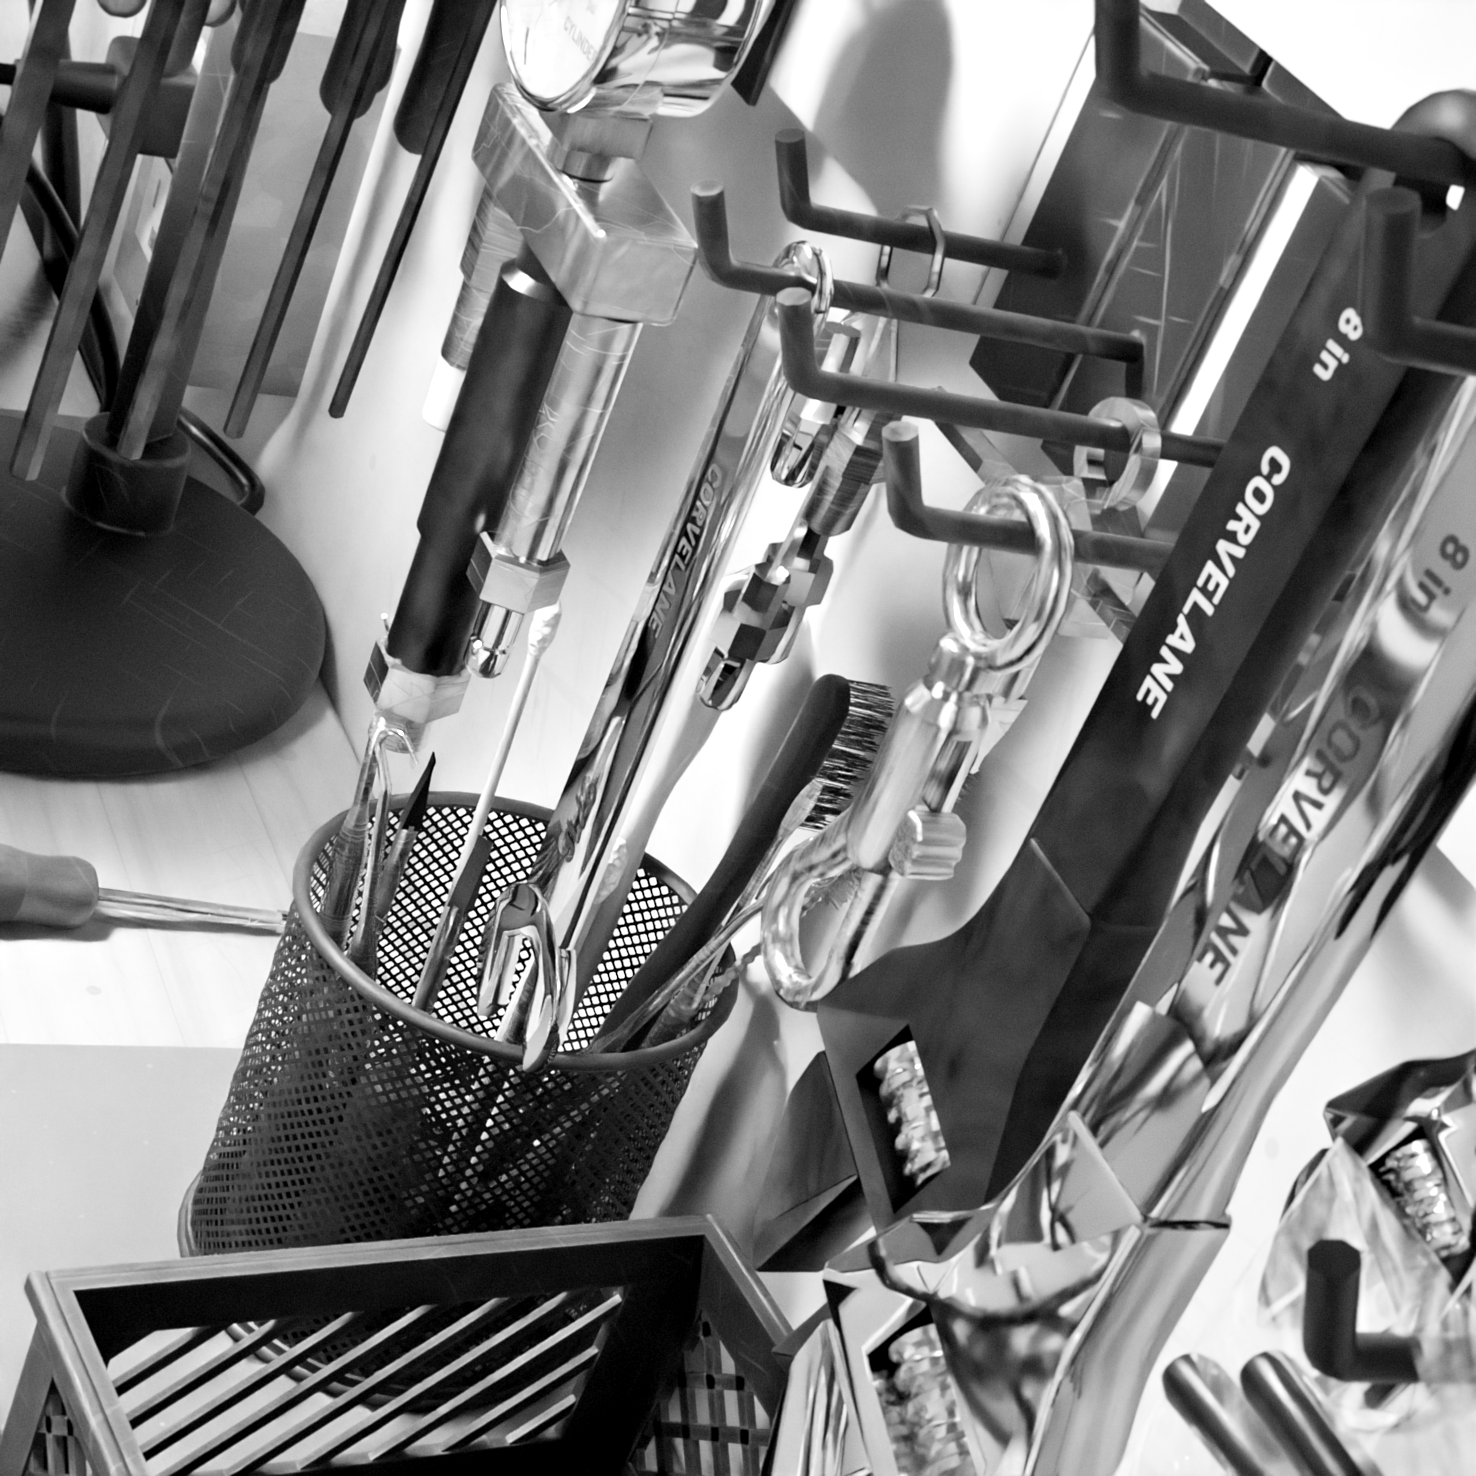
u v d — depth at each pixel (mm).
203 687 790
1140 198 479
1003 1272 344
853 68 568
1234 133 317
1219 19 477
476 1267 556
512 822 635
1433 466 295
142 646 792
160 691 782
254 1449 596
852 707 571
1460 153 328
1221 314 462
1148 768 367
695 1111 643
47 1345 510
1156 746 366
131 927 730
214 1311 535
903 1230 362
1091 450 450
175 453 828
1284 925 309
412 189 635
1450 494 292
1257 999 312
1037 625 393
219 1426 598
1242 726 360
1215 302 460
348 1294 547
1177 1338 490
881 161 556
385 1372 568
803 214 474
